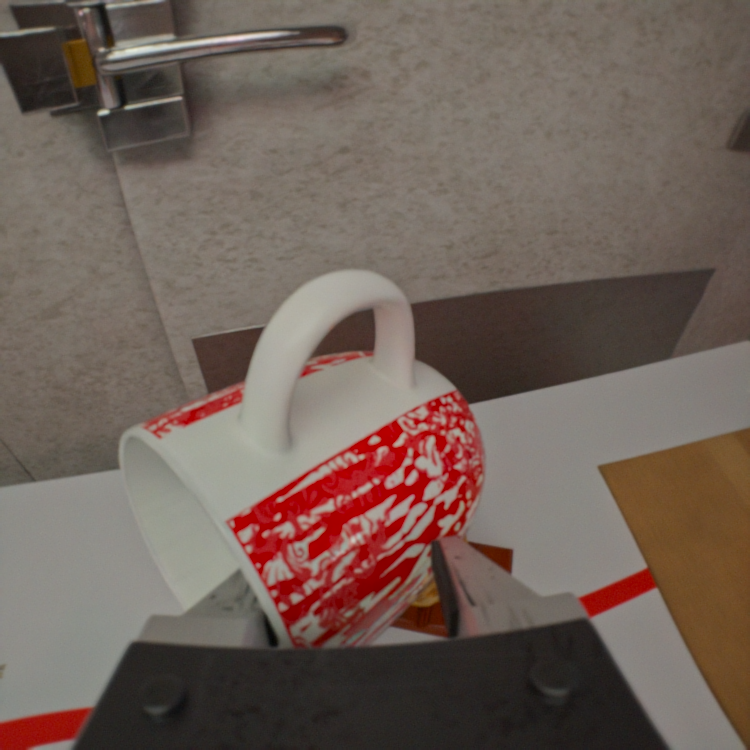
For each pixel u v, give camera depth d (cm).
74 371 62.6
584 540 33.5
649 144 50.6
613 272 65.6
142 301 58.1
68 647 27.0
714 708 23.7
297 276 53.6
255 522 8.4
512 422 42.5
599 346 77.4
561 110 45.5
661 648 26.7
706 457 38.1
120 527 34.4
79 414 68.5
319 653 5.5
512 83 42.4
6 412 63.9
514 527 34.8
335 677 5.1
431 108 43.0
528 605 7.3
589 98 44.9
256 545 8.2
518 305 65.4
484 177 50.0
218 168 42.4
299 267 52.9
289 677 5.1
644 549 32.0
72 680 25.4
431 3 35.3
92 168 44.5
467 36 38.1
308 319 8.4
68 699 24.5
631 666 26.1
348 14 34.8
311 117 41.1
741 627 26.8
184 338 55.6
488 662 5.1
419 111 43.0
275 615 7.9
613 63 42.2
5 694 24.4
